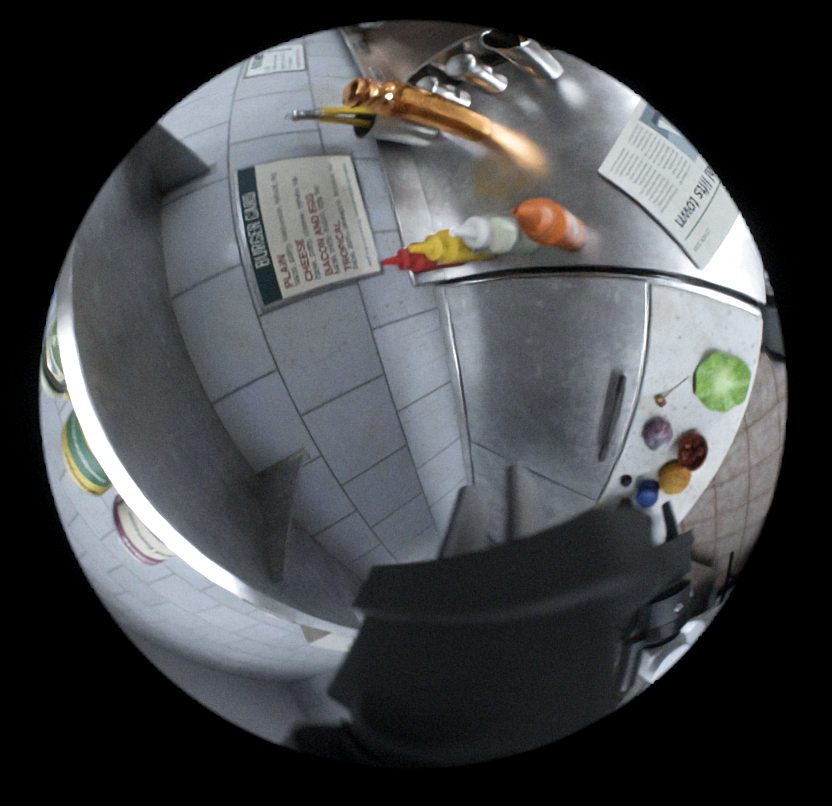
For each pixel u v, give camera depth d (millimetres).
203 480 169
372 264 401
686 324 141
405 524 668
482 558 53
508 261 356
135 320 100
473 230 219
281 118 155
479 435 612
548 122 119
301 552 328
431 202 404
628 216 144
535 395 403
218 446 252
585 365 292
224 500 193
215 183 165
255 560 174
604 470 317
